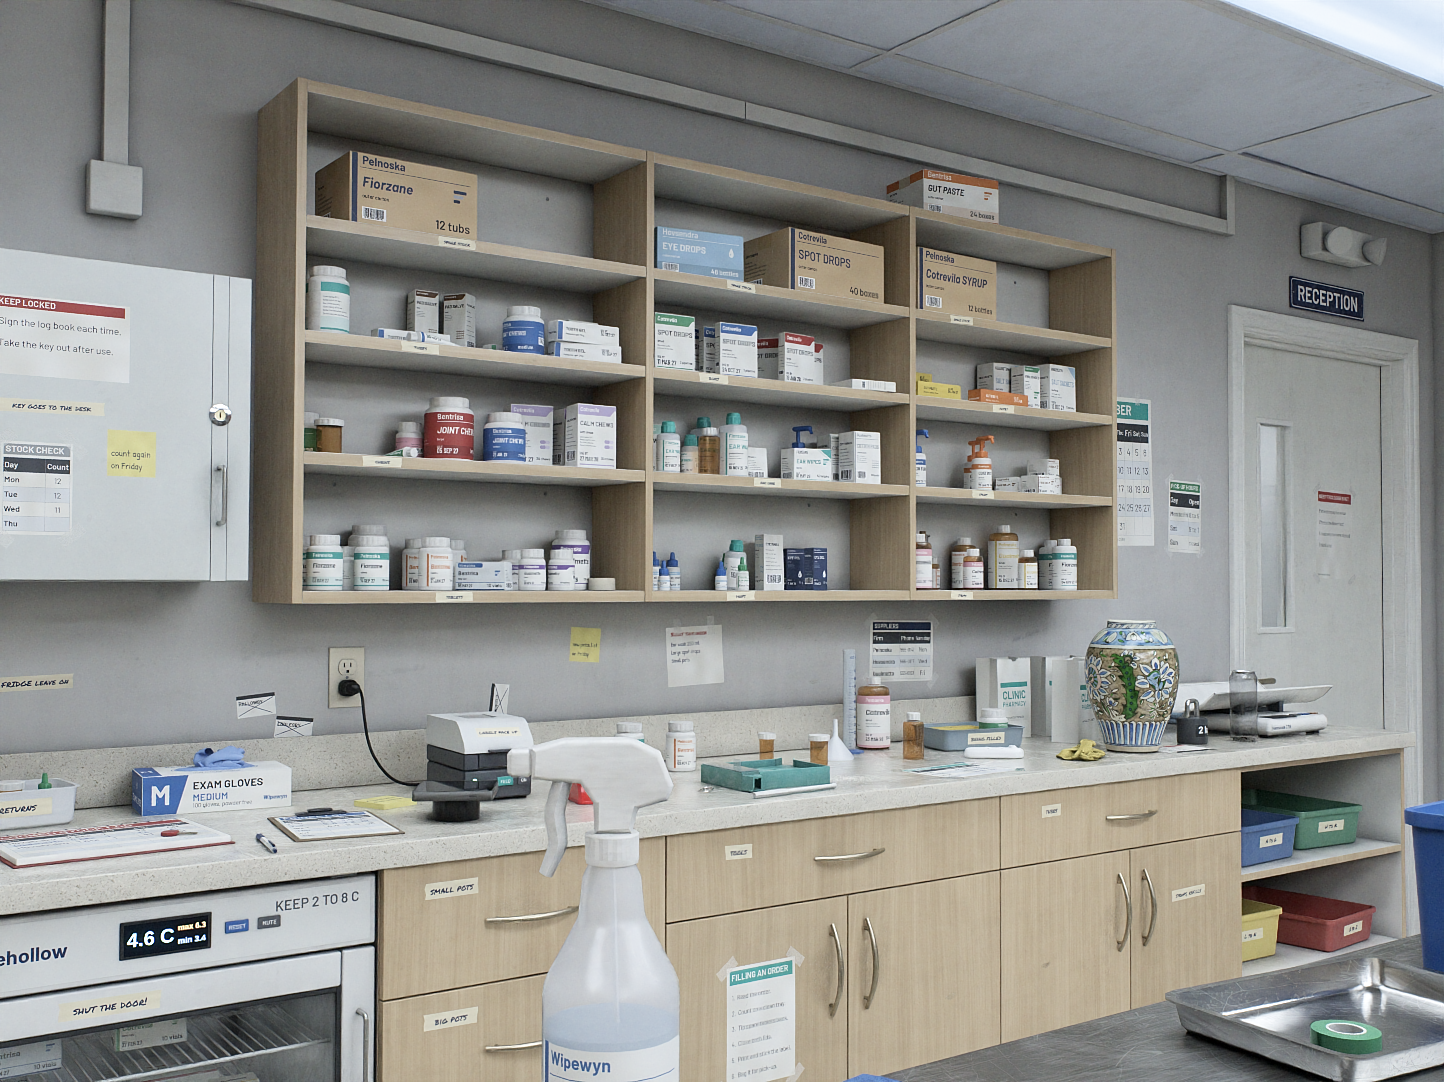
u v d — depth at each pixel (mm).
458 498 2848
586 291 3006
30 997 1851
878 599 3209
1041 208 3869
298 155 2458
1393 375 4938
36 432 2158
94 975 1893
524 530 2932
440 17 2856
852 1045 2632
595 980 855
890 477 3326
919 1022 2730
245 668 2605
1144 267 4117
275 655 2638
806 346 3195
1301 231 4565
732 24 3185
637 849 889
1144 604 4085
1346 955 1539
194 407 2294
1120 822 3081
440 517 2825
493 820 2314
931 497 3352
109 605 2472
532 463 2849
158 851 2032
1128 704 3233
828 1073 2598
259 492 2589
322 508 2687
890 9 3103
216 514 2310
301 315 2455
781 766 2854
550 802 885
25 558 2146
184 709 2541
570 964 868
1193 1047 1231
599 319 3015
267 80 2651
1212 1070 1173
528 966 2251
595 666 3032
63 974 1871
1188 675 4195
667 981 874
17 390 2144
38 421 2160
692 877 2435
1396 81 3521
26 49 2415
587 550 2888
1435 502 5013
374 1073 2129
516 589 2823
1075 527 3779
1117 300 4045
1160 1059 1200
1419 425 4967
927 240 3529
